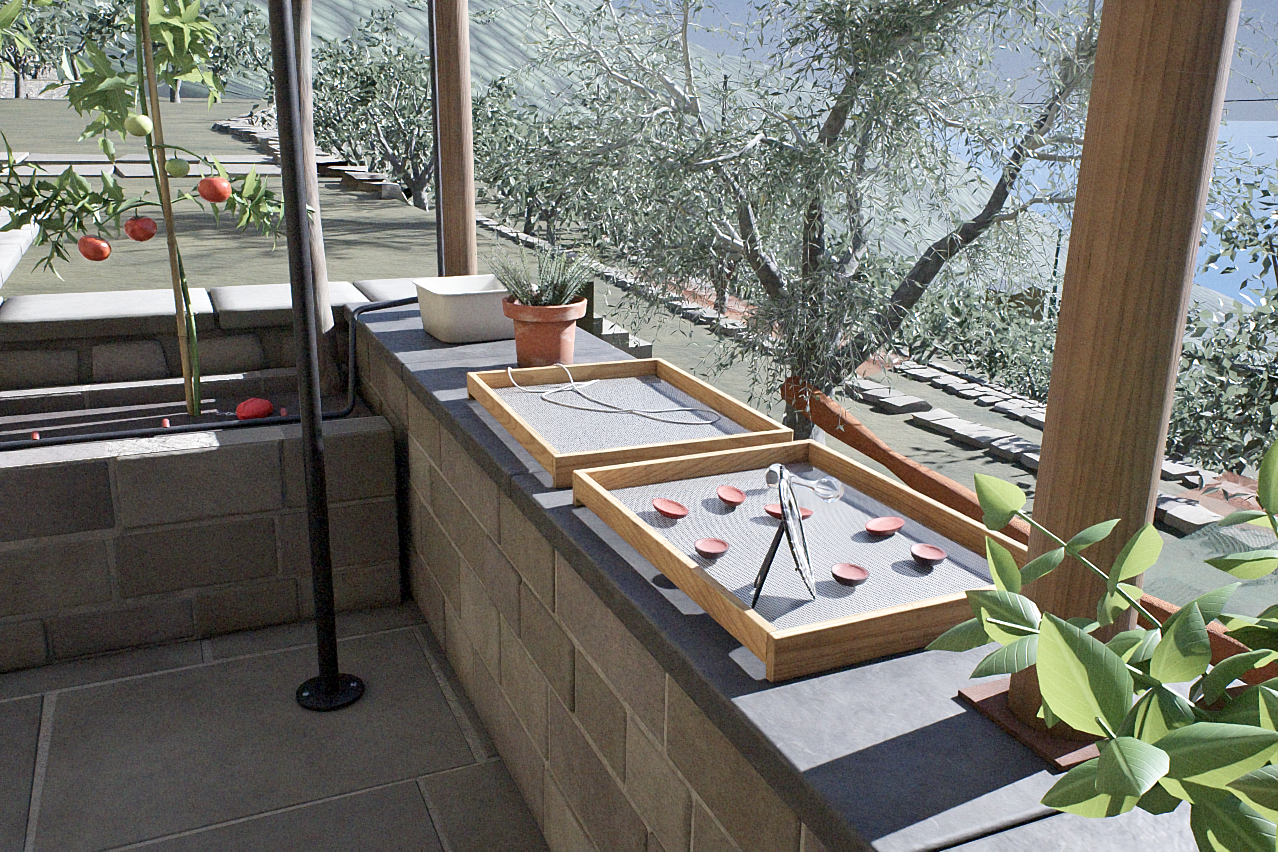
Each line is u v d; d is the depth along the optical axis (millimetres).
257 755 1775
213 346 2572
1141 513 816
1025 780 824
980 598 613
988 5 4836
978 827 770
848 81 5305
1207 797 507
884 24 5067
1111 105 750
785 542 1218
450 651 2045
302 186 1693
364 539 2225
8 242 3582
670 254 7163
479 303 2227
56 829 1594
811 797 811
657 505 1288
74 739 1811
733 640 1027
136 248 3787
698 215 6785
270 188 6288
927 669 982
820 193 5268
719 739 1003
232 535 2113
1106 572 825
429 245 4026
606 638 1259
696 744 1052
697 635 1035
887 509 1368
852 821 773
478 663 1847
